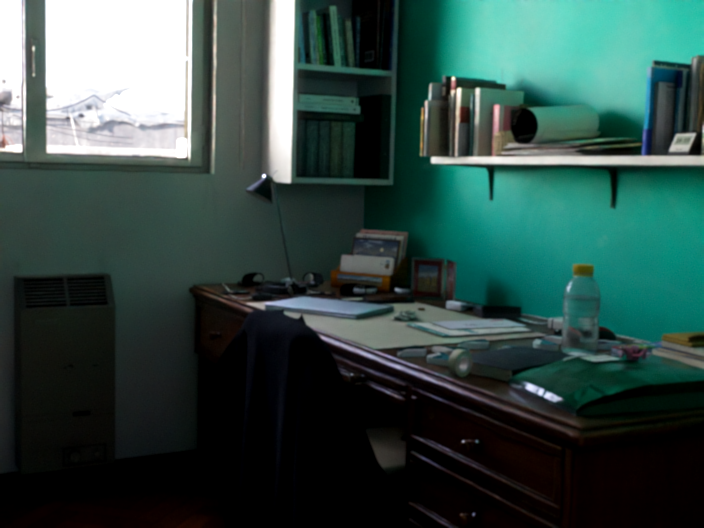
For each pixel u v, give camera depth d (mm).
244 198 3586
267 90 3534
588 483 1637
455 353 1956
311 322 2601
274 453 2255
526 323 2705
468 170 3186
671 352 2026
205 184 3507
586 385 1736
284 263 3691
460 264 3239
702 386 1761
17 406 3196
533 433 1709
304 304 2831
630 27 2515
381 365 2170
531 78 2883
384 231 3472
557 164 2482
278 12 3430
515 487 1756
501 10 3007
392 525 2189
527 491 1729
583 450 1601
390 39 3492
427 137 2872
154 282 3450
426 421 2038
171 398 3523
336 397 2106
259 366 2288
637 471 1699
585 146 2361
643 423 1661
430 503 2030
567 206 2750
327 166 3448
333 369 2089
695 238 2336
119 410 3433
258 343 2287
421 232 3456
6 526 2986
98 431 3267
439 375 1981
